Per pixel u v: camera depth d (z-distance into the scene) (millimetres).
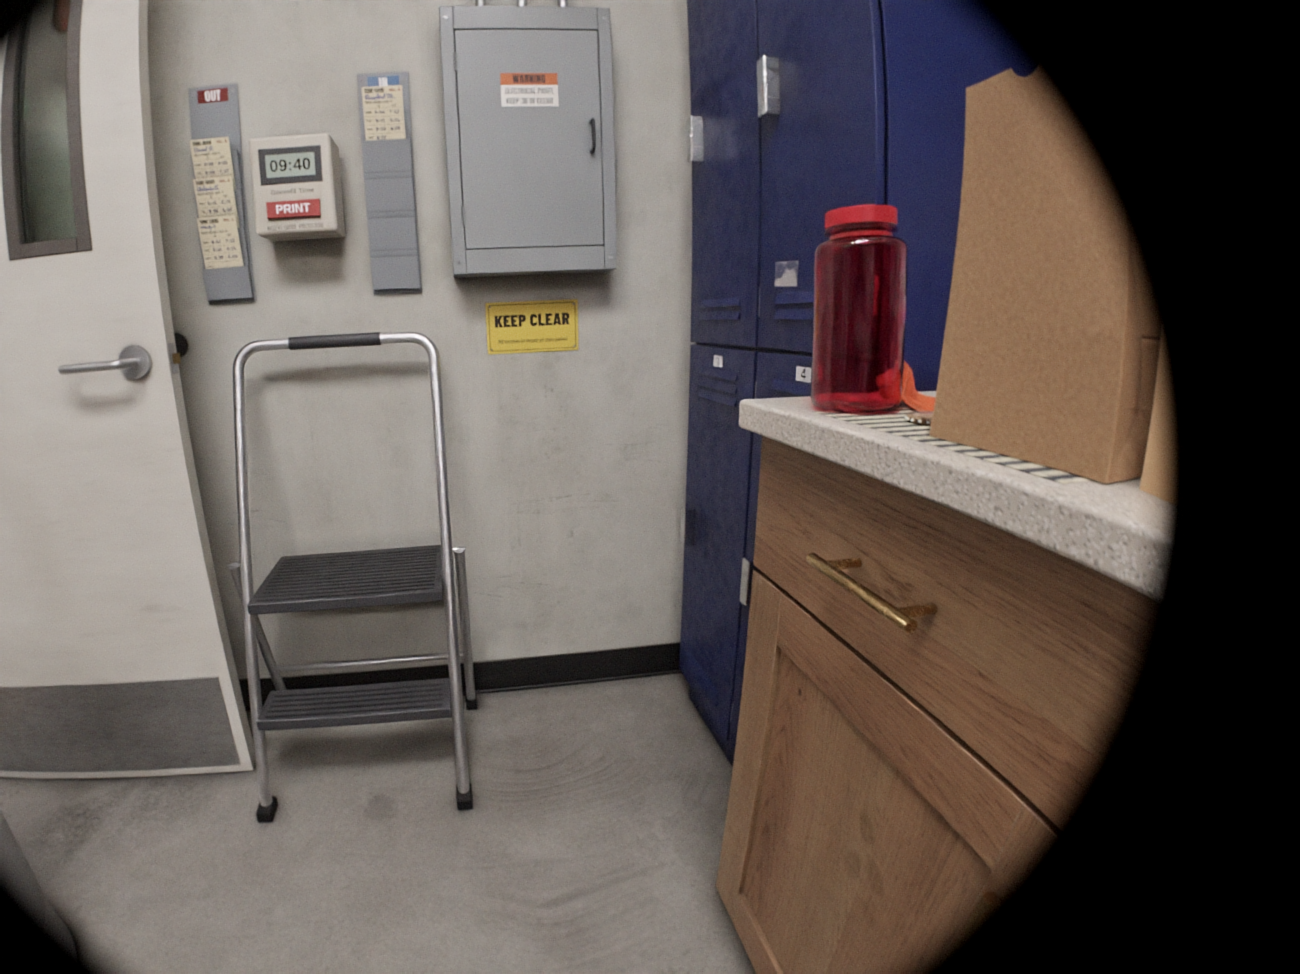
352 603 1181
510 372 1387
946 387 428
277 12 1143
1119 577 251
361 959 862
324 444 1386
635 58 1239
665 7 1215
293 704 1197
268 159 1118
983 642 375
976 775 375
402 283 1296
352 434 1387
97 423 1066
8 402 1028
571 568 1529
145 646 1187
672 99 1268
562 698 1551
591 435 1444
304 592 1207
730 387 1105
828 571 499
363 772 1304
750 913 752
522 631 1561
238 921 921
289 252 1273
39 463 1065
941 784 411
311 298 1302
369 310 1321
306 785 1263
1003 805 345
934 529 423
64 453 1069
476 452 1427
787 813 667
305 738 1422
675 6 1216
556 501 1478
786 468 636
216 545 1420
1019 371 360
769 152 890
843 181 721
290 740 1415
